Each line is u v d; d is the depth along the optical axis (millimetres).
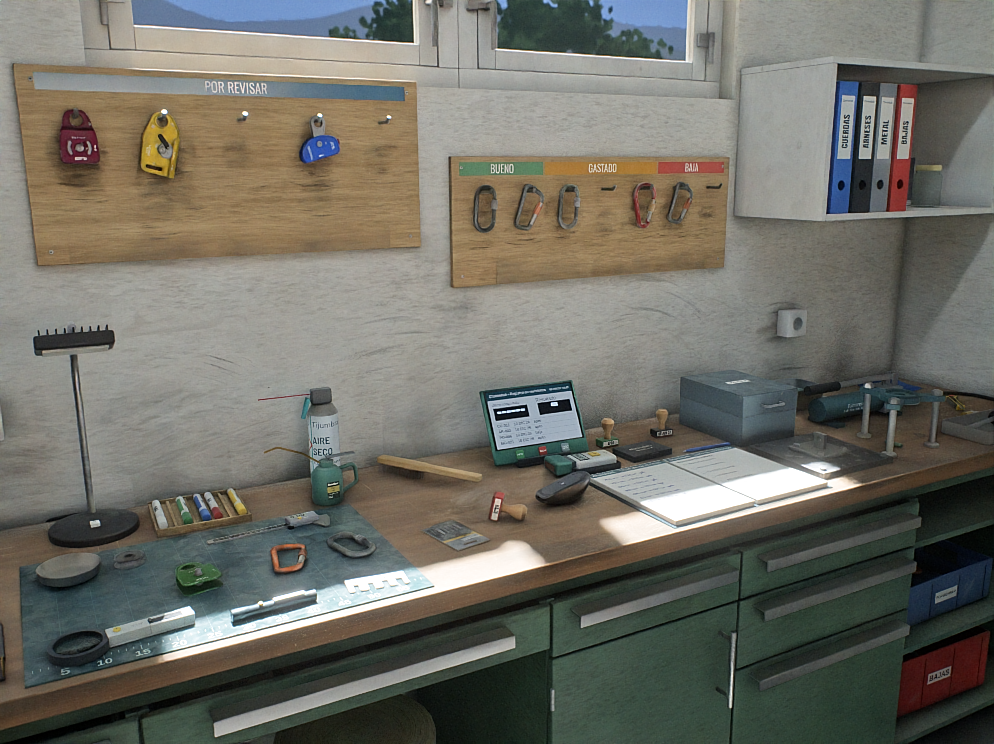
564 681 1626
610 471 1965
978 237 2611
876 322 2845
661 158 2291
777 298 2611
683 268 2398
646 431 2310
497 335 2175
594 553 1584
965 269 2658
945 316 2733
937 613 2298
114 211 1695
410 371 2080
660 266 2358
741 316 2555
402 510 1786
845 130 2181
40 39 1595
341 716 1694
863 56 2588
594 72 2234
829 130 2152
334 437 1902
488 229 2052
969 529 2195
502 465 2025
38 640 1293
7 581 1487
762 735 1932
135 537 1662
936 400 2135
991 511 2283
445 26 2019
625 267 2303
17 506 1727
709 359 2528
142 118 1687
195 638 1296
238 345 1874
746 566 1802
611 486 1872
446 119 2001
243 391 1898
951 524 2201
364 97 1885
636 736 1745
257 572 1508
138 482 1829
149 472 1836
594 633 1637
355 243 1939
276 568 1504
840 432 2291
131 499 1829
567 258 2212
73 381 1676
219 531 1680
